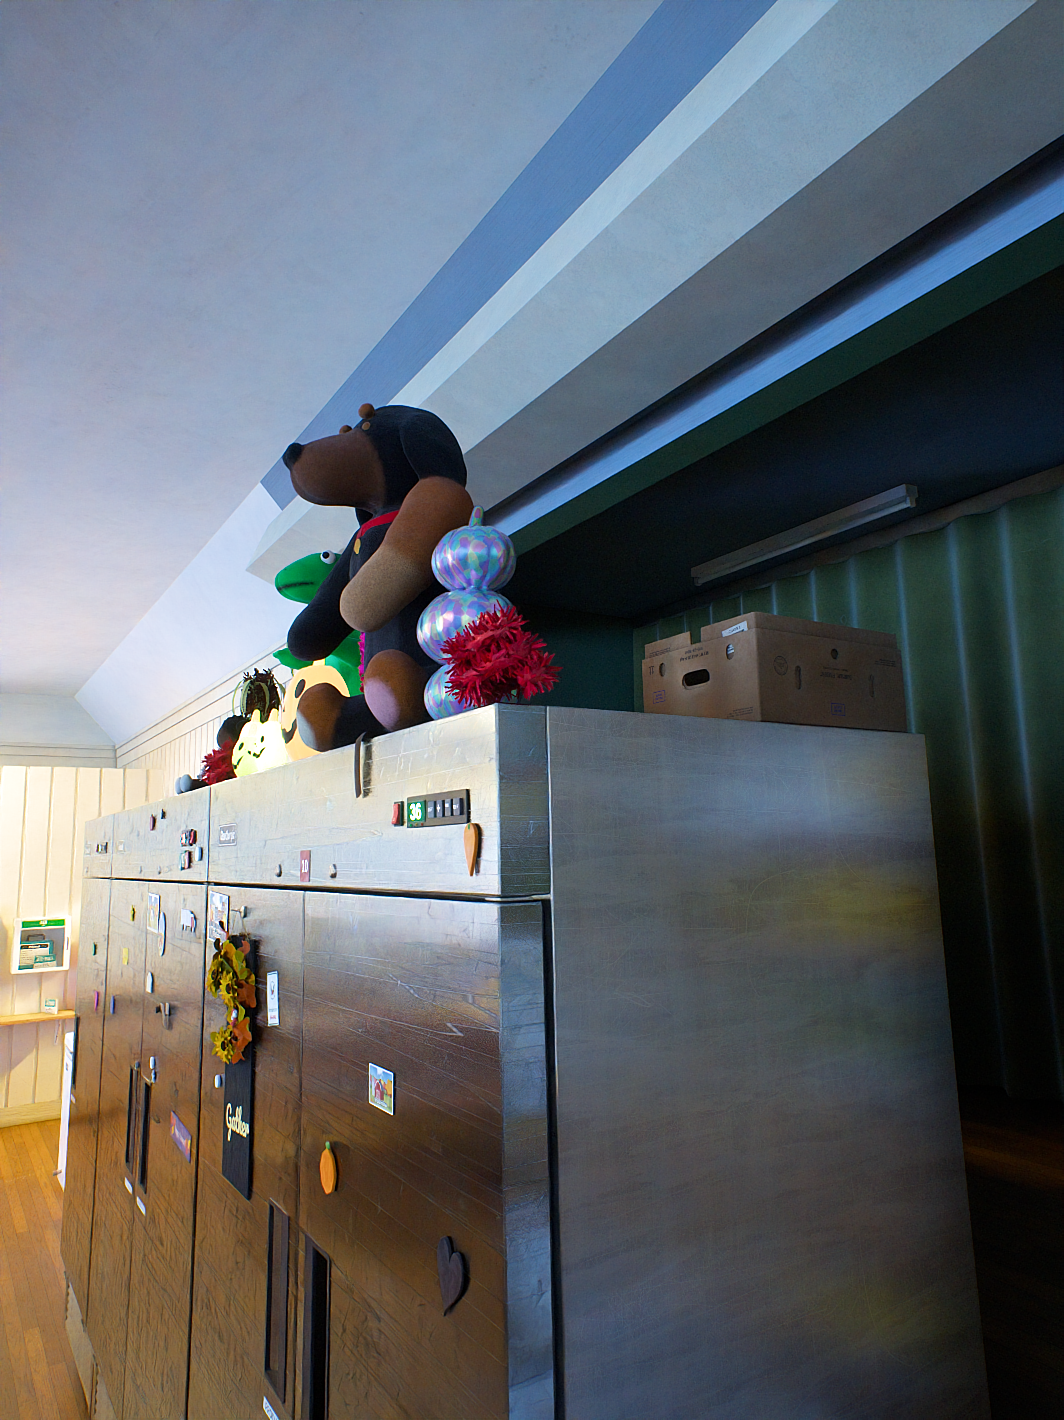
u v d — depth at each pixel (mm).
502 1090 1070
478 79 2156
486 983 1111
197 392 3540
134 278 2854
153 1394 2351
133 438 3913
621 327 2106
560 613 5380
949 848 3834
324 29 2024
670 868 1239
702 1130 1208
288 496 4291
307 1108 1587
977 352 2705
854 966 1398
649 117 2142
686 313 2054
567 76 2153
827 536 4001
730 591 4944
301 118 2257
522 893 1116
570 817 1166
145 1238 2551
